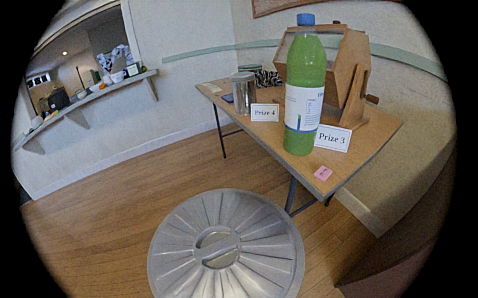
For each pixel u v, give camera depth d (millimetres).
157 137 1721
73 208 1049
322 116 446
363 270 380
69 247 695
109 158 1541
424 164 346
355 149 323
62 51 2798
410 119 380
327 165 298
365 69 301
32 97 2427
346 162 295
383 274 230
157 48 1231
